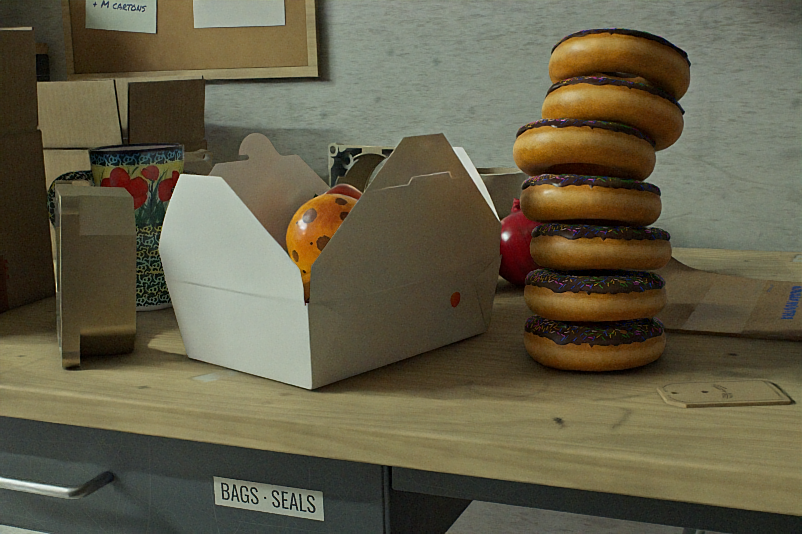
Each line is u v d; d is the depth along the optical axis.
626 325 0.769
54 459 0.849
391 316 0.788
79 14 1.524
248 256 0.742
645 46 0.747
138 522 0.828
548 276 0.772
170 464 0.805
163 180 0.983
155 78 1.374
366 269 0.755
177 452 0.800
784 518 0.636
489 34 1.310
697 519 0.656
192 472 0.799
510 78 1.311
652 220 0.778
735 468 0.587
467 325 0.863
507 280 1.054
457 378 0.766
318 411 0.703
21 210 1.035
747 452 0.607
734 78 1.211
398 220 0.768
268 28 1.413
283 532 0.777
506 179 1.194
